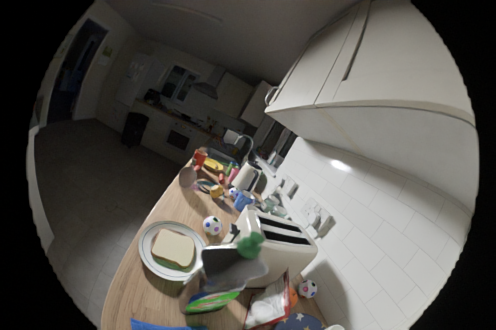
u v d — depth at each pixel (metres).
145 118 2.032
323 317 0.237
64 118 0.922
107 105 1.842
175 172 2.336
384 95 0.140
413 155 0.175
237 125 3.236
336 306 0.237
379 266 0.215
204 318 0.166
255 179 0.775
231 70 2.570
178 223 0.377
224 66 2.494
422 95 0.076
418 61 0.073
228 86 2.613
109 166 1.293
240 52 1.683
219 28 1.216
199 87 2.363
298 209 0.644
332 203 0.485
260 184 1.159
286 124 0.776
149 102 2.116
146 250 0.233
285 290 0.201
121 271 0.152
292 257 0.275
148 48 1.914
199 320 0.156
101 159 1.254
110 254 0.558
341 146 0.514
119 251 0.642
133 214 1.051
